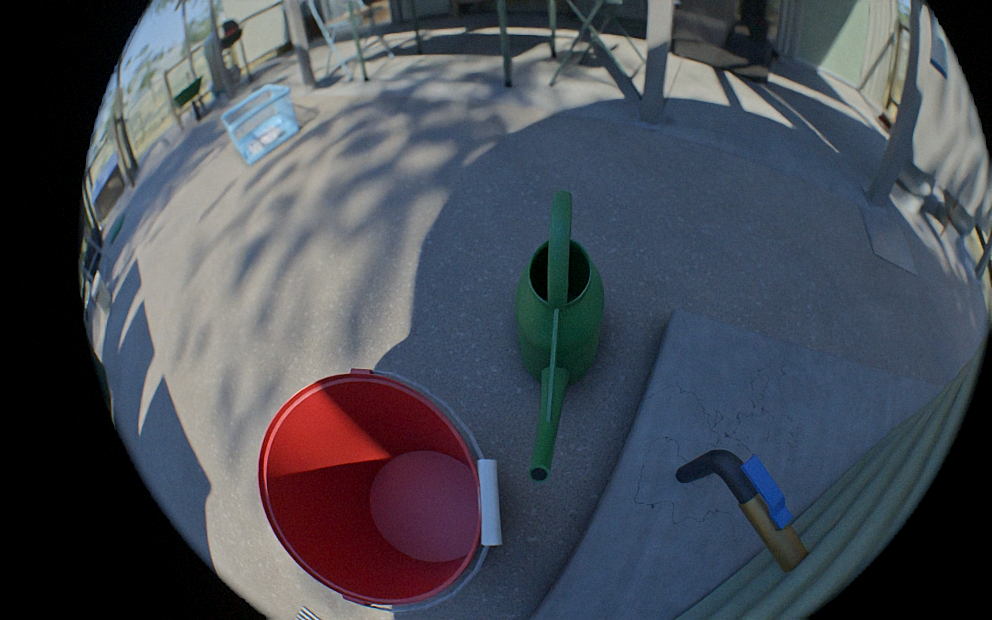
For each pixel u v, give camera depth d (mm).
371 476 464
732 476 292
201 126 2358
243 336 666
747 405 484
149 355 555
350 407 390
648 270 781
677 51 1949
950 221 760
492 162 1108
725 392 508
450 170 1091
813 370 502
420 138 1263
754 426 455
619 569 325
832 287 698
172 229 1041
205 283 792
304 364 628
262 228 962
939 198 997
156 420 404
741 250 807
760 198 950
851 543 110
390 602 174
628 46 2131
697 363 553
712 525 351
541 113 1347
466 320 711
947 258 685
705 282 747
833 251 783
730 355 555
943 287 598
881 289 665
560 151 1137
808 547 197
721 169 1056
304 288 777
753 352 552
